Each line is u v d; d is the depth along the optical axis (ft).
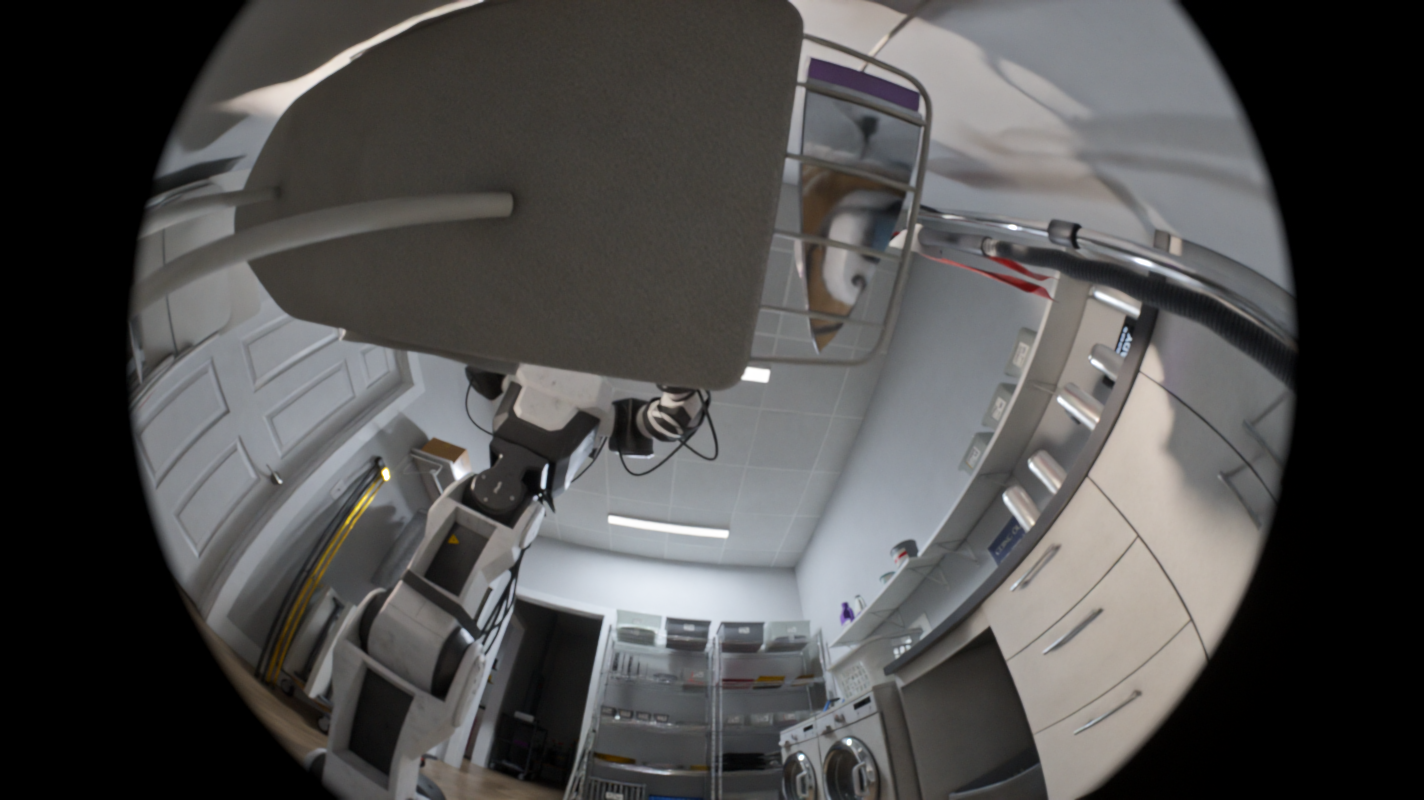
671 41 0.711
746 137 0.823
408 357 5.450
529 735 8.381
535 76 0.733
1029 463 2.234
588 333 1.040
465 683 0.806
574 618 14.592
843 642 6.134
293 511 2.286
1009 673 2.269
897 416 7.570
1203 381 0.584
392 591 0.953
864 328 8.266
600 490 10.419
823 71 0.787
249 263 0.842
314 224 0.413
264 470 1.976
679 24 0.688
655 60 0.734
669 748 5.327
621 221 0.913
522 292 0.989
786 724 5.402
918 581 5.103
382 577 3.613
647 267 0.963
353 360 4.170
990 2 0.401
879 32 0.806
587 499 10.612
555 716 10.473
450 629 0.961
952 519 4.191
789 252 7.601
